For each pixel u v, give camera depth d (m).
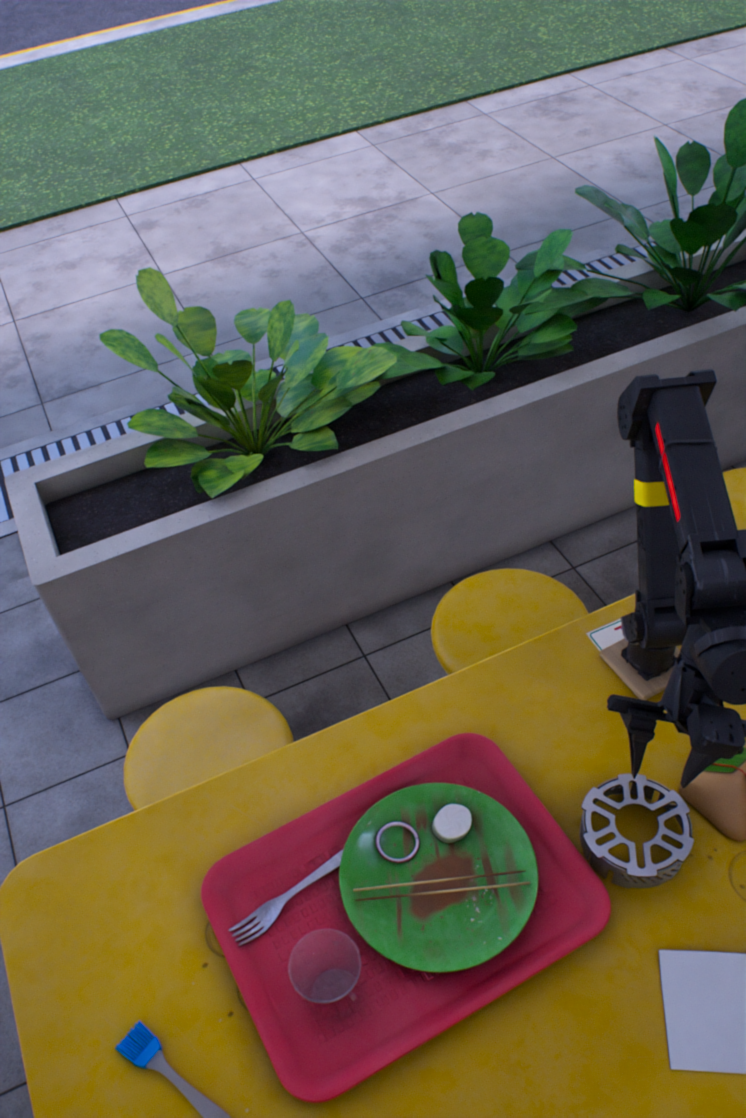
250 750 1.569
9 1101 1.629
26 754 2.134
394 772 1.148
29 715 2.210
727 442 2.484
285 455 2.107
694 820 1.093
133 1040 0.980
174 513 2.008
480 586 1.770
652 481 1.090
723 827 1.073
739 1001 0.950
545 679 1.250
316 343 2.045
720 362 2.244
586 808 1.071
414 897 1.049
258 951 1.029
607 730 1.187
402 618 2.310
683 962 0.980
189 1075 0.952
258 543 1.990
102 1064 0.966
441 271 2.013
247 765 1.201
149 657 2.084
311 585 2.154
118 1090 0.947
